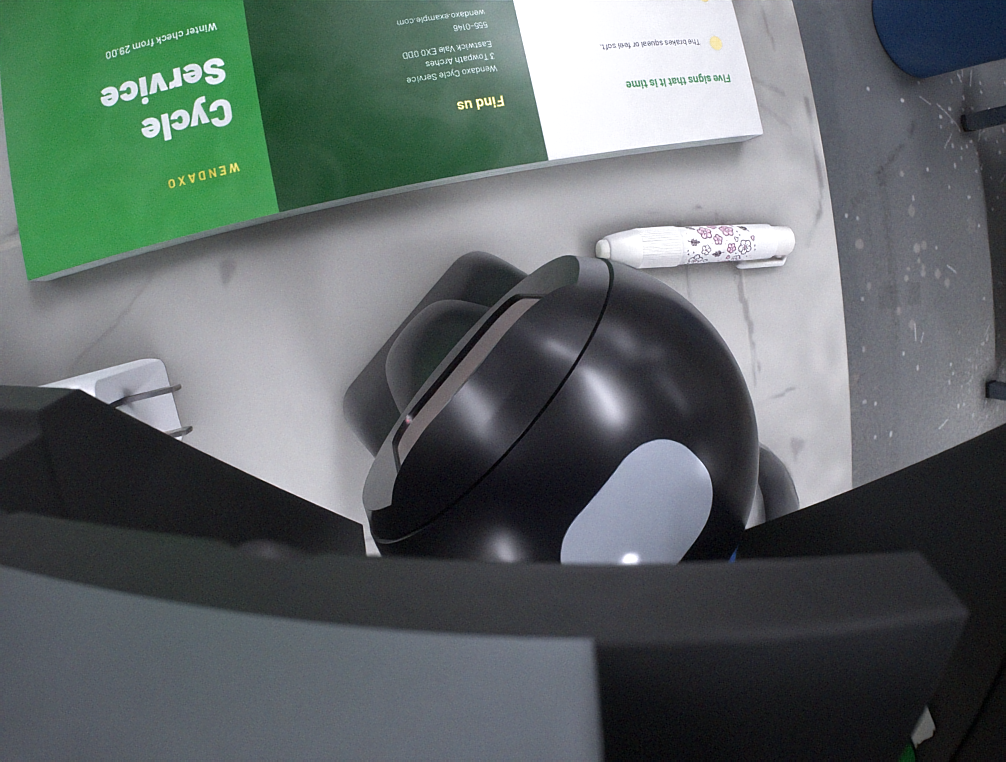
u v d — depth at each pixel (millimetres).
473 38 210
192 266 212
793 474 276
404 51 205
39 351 201
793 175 259
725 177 252
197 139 194
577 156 223
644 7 222
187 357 215
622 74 223
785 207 260
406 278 229
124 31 183
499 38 212
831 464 280
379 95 205
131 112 187
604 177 240
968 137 1258
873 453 1271
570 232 240
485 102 213
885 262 1225
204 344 215
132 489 51
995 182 1293
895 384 1265
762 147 254
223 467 69
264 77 196
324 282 223
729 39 231
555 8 215
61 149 183
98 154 187
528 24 213
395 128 208
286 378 223
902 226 1227
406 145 209
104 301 205
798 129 258
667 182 246
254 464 224
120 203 190
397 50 205
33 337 200
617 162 241
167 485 57
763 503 267
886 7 1111
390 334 230
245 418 221
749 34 248
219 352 217
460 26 208
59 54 178
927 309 1268
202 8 188
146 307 209
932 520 55
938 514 54
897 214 1221
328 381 227
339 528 111
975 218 1284
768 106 253
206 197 197
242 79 195
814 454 277
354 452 231
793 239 246
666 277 250
